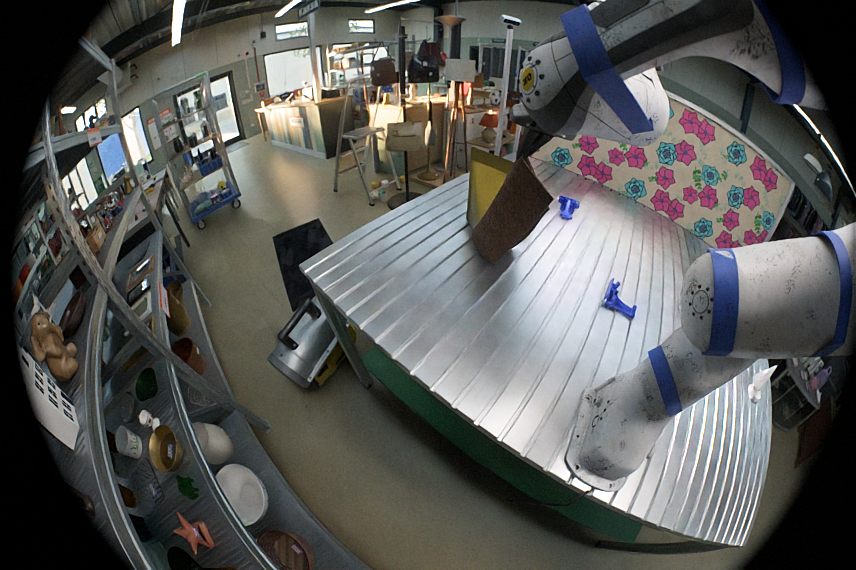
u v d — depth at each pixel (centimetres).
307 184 296.8
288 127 387.9
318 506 77.9
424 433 108.4
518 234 56.0
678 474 25.3
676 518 18.5
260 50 448.4
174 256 117.4
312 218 237.6
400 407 117.5
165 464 26.9
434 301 57.9
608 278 64.8
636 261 70.0
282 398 114.6
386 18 668.1
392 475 93.1
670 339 25.4
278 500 57.6
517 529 73.2
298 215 242.5
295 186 294.7
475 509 81.9
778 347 7.3
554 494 68.4
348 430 107.1
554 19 451.5
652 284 62.5
